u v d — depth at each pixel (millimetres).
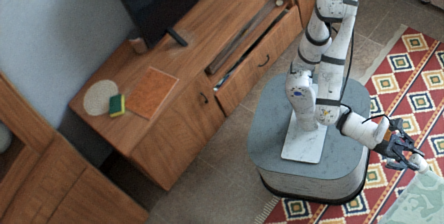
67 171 1362
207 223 2011
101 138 1996
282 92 1991
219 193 2083
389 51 2465
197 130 1982
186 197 2070
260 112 1943
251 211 2043
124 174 2120
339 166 1824
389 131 1359
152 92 1732
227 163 2157
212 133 2102
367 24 2561
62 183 1357
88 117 1679
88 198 1510
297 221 2017
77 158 1387
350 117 1396
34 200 1250
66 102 1708
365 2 2641
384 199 2068
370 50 2474
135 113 1688
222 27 1888
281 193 2037
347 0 1293
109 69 1792
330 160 1837
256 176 2126
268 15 2196
